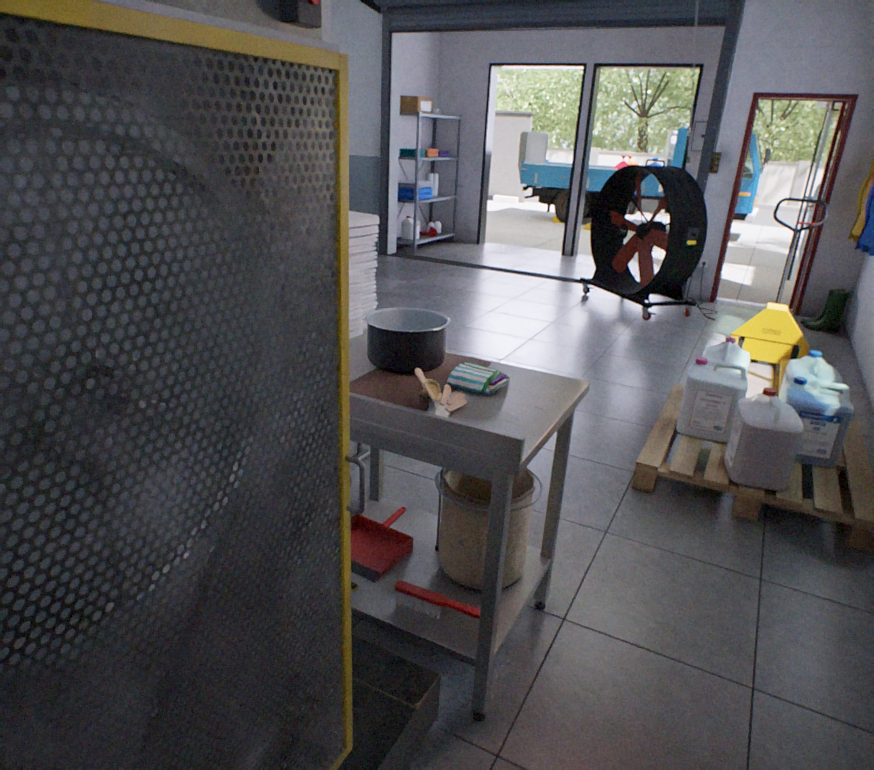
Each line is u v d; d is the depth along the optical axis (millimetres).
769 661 2050
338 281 969
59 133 603
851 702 1913
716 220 6410
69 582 658
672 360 4839
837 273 6075
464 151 9037
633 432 3615
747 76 5898
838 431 2942
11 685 623
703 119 7551
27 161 594
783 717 1850
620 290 6365
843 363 4979
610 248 6695
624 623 2184
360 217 2378
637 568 2468
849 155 5737
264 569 959
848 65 5536
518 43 8232
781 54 5727
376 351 1898
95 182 588
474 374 1829
